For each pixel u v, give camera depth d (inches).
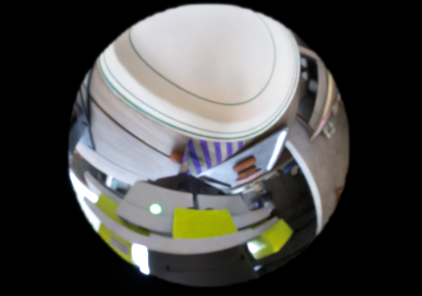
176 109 2.96
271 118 4.18
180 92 2.87
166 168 7.90
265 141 6.68
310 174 14.05
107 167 5.55
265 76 2.77
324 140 12.09
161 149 5.73
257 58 2.09
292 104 4.60
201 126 3.81
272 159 12.93
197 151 6.17
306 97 23.74
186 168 4.66
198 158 6.41
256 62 2.27
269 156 11.92
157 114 2.80
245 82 3.13
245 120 4.15
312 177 12.85
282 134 7.02
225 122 4.00
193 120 3.50
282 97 3.12
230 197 2.40
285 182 88.11
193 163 6.30
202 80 2.87
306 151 18.32
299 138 22.23
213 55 2.07
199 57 2.07
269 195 29.67
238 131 4.55
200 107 3.42
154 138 4.83
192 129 3.78
